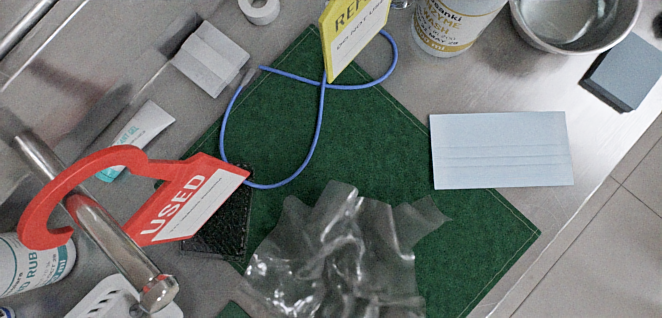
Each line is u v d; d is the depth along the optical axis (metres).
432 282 0.539
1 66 0.098
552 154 0.552
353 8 0.180
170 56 0.581
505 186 0.544
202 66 0.563
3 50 0.099
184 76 0.582
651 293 1.340
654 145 1.386
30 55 0.098
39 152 0.110
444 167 0.548
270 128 0.567
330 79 0.237
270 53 0.582
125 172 0.572
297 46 0.577
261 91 0.572
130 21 0.116
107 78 0.125
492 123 0.557
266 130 0.566
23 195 0.537
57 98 0.114
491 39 0.573
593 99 0.560
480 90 0.566
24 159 0.110
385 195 0.552
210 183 0.192
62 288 0.559
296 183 0.558
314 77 0.572
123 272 0.100
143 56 0.533
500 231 0.542
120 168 0.553
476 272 0.538
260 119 0.568
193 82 0.581
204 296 0.551
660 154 1.382
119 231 0.104
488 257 0.539
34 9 0.098
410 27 0.578
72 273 0.560
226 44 0.565
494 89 0.566
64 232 0.119
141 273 0.100
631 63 0.547
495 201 0.546
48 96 0.111
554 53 0.568
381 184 0.554
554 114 0.559
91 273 0.559
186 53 0.566
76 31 0.103
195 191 0.183
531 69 0.567
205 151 0.566
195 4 0.543
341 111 0.566
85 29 0.105
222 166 0.190
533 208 0.548
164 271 0.556
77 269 0.561
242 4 0.564
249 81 0.578
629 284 1.345
